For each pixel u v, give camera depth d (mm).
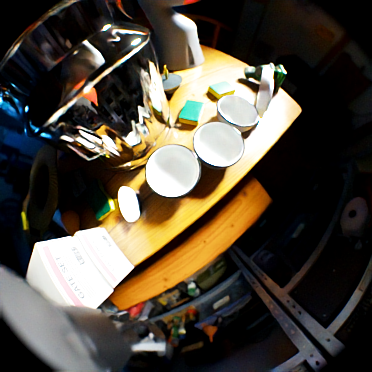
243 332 298
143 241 293
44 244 107
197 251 605
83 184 309
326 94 446
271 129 317
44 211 229
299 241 448
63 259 128
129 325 73
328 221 470
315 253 286
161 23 172
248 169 305
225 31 764
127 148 216
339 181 446
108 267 210
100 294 142
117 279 202
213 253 598
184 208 300
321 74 485
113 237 299
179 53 303
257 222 998
